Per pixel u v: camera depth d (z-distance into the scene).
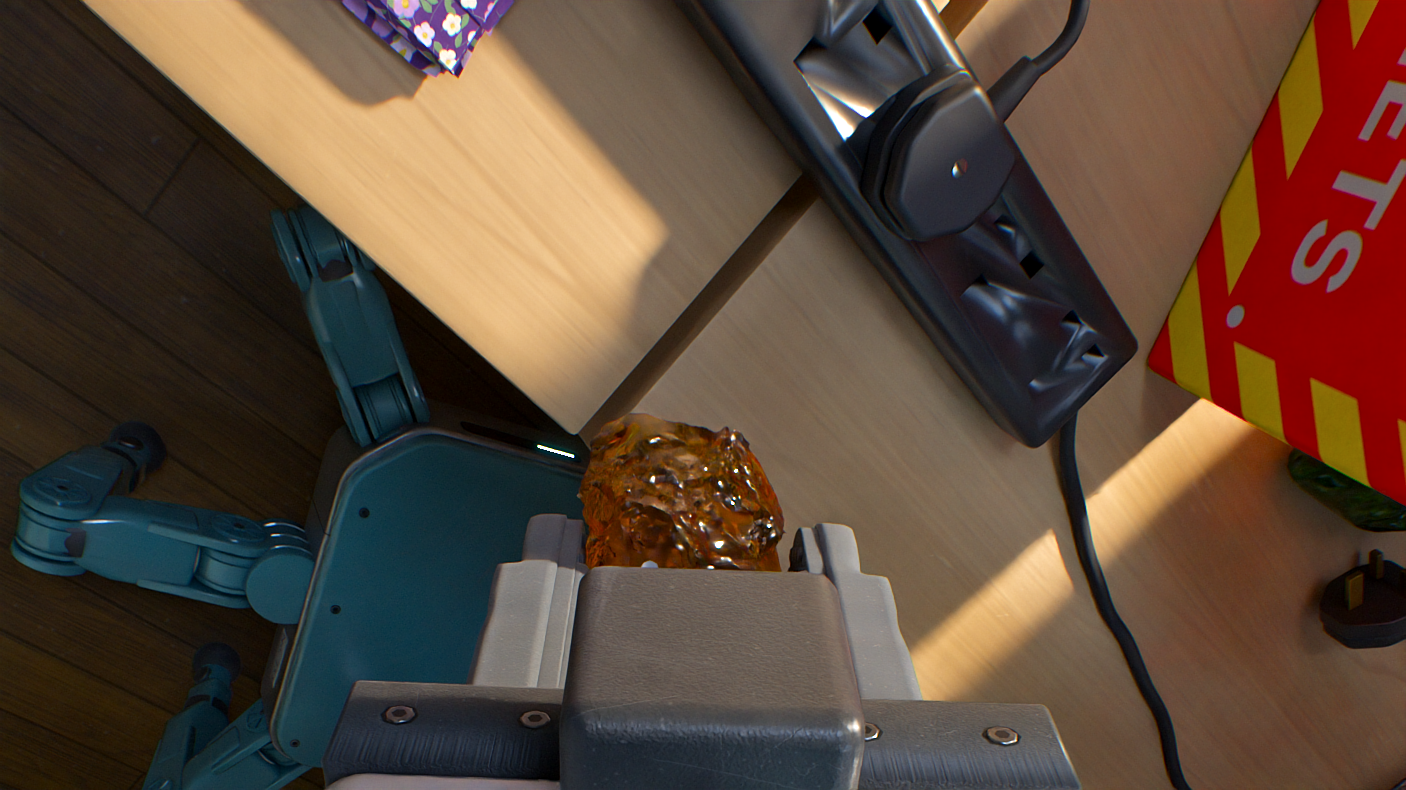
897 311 0.533
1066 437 0.588
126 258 1.094
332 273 0.922
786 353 0.527
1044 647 0.687
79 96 1.019
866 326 0.533
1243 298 0.544
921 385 0.559
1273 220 0.531
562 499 1.065
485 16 0.406
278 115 0.417
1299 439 0.520
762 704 0.128
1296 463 0.641
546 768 0.155
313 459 1.249
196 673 1.295
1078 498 0.619
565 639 0.202
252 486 1.246
